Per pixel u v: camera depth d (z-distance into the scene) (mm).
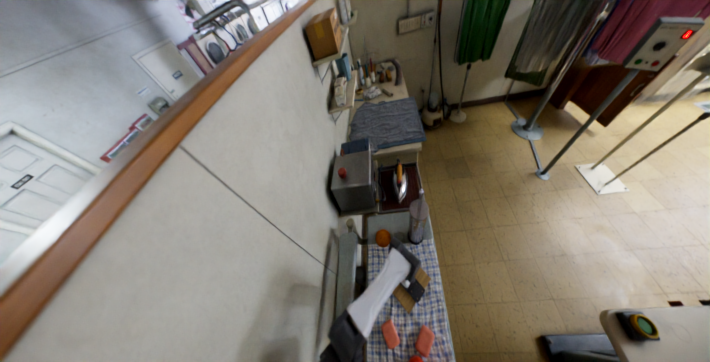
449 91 2471
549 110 2194
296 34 717
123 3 2708
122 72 2693
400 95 1677
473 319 1306
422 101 2619
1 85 1650
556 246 1392
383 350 681
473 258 1535
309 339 628
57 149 2012
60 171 2068
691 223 1190
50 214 1970
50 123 1971
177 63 3578
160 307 225
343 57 1207
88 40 2309
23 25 1786
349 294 704
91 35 2343
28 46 1820
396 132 1375
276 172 533
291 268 567
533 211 1594
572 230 1416
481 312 1314
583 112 2034
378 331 721
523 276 1354
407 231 926
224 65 388
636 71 941
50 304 141
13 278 125
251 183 426
